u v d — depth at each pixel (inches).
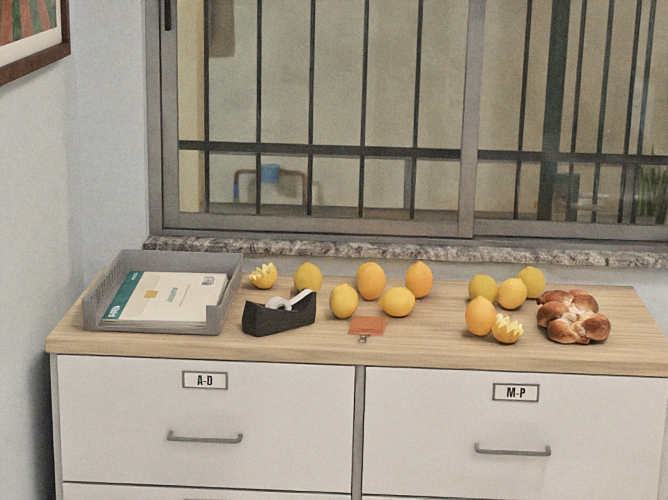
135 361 93.45
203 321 95.56
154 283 104.72
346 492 95.69
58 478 97.40
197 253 108.40
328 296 105.15
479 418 93.41
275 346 92.86
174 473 95.92
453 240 112.00
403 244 111.87
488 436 93.79
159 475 96.03
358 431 95.04
